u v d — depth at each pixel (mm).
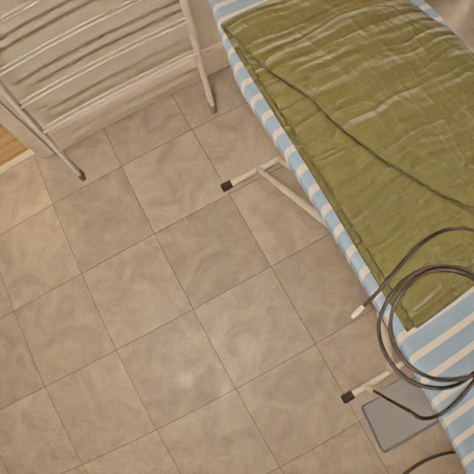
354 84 500
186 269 1334
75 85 1215
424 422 1184
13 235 1382
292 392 1229
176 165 1424
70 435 1210
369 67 507
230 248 1346
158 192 1402
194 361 1262
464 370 427
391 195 470
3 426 1218
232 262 1335
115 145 1453
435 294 439
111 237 1368
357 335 1265
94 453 1195
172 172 1418
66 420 1223
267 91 513
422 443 1171
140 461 1187
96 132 1469
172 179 1412
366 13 530
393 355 1245
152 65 1326
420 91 496
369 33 520
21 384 1254
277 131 505
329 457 1175
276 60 514
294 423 1205
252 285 1315
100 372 1260
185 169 1420
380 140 481
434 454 1159
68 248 1364
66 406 1234
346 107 493
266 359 1257
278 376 1243
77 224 1384
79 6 951
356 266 463
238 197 1388
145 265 1341
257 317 1290
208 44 1371
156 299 1313
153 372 1256
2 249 1371
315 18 526
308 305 1293
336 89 499
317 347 1260
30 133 1277
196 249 1349
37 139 1325
